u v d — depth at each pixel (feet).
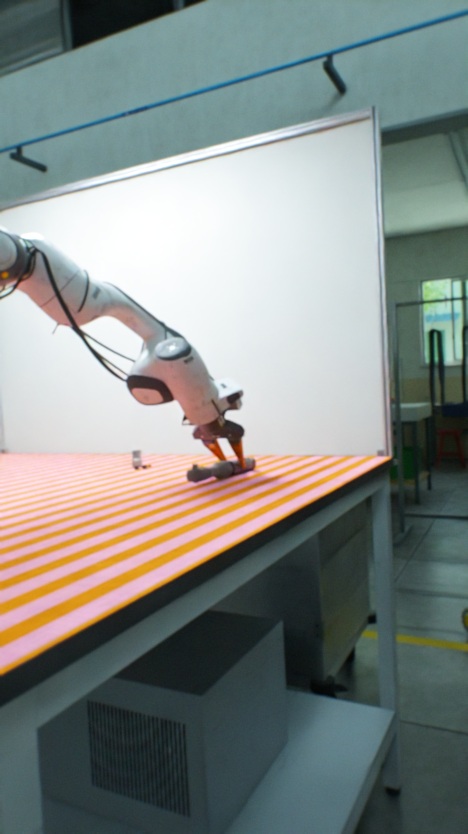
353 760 4.523
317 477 4.251
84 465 5.682
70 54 15.003
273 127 12.797
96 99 14.737
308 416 5.556
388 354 5.169
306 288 5.495
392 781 5.218
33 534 2.926
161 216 6.159
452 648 8.007
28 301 7.057
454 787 5.300
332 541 6.370
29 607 1.910
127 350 6.448
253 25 12.866
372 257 5.208
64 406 6.895
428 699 6.772
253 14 12.852
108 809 4.028
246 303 5.778
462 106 11.172
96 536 2.819
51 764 4.246
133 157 14.365
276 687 4.622
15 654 1.565
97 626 1.772
